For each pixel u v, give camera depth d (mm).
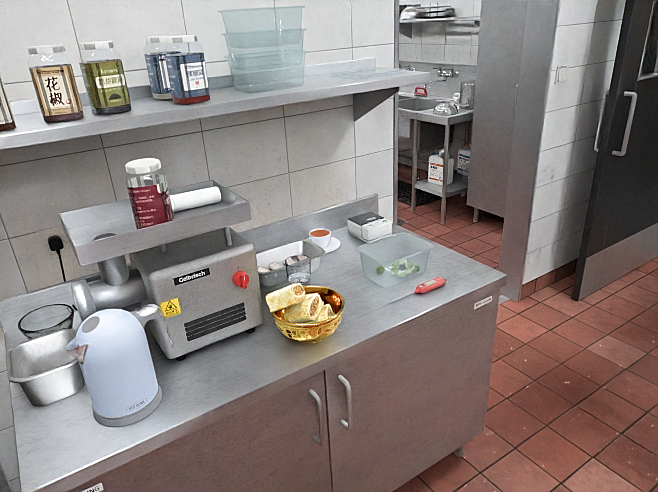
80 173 1446
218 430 1185
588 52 2578
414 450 1691
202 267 1220
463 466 1962
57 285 1496
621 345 2584
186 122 1565
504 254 2991
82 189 1464
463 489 1871
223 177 1695
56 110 1145
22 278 1456
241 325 1343
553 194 2839
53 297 1496
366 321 1411
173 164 1586
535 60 2481
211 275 1241
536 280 3057
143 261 1226
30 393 1136
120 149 1484
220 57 1555
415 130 4086
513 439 2069
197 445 1165
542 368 2457
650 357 2488
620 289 3078
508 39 3352
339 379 1348
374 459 1579
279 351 1307
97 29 1350
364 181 2042
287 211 1884
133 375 1068
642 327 2717
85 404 1164
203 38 1509
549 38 2390
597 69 2671
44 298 1483
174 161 1585
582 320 2803
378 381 1458
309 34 1693
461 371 1688
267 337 1367
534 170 2659
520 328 2765
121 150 1487
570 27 2432
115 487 1079
